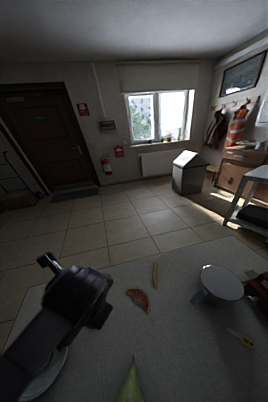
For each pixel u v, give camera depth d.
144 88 2.078
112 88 2.003
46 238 1.574
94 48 1.532
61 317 0.119
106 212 1.965
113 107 2.144
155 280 0.432
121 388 0.261
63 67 1.761
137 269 0.480
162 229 1.531
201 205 1.902
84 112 2.094
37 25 1.145
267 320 0.329
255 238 1.298
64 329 0.112
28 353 0.095
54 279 0.140
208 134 2.469
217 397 0.244
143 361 0.289
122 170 2.830
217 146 2.461
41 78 1.774
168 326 0.336
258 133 1.866
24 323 0.369
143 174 2.866
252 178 1.069
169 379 0.266
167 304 0.378
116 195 2.456
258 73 1.661
